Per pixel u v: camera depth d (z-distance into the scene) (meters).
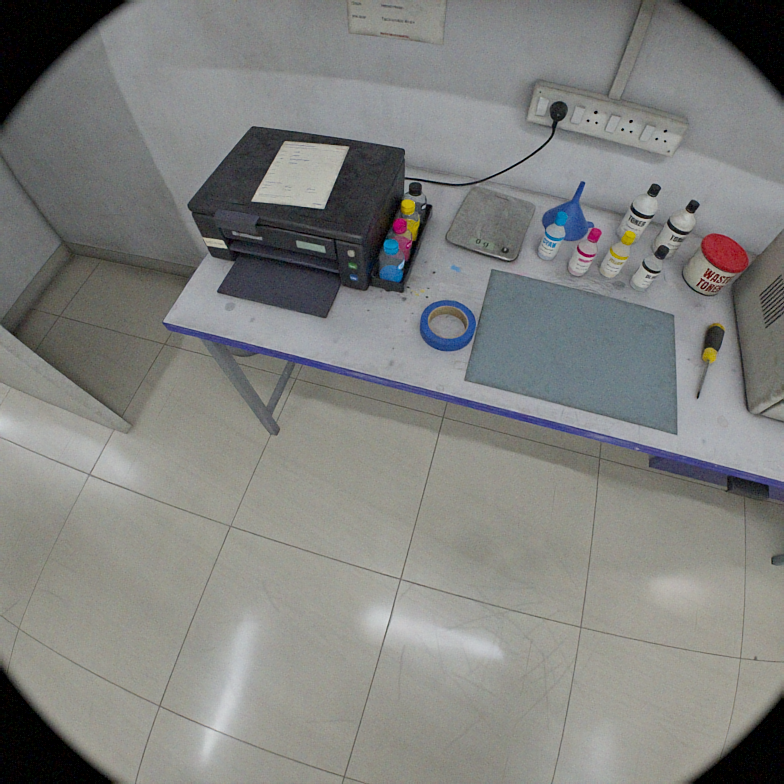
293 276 0.901
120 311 1.794
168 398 1.610
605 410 0.785
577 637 1.271
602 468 1.524
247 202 0.794
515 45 0.773
